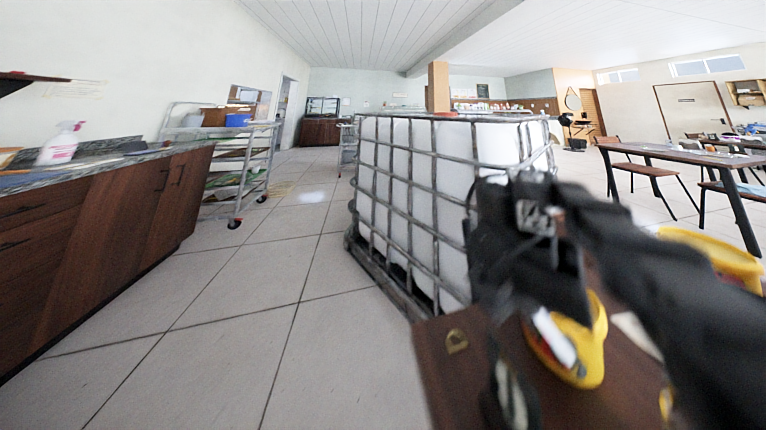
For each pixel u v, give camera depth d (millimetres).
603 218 146
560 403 236
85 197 756
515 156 748
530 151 849
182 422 561
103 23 1115
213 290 967
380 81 5988
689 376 69
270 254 1208
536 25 2746
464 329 314
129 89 1263
